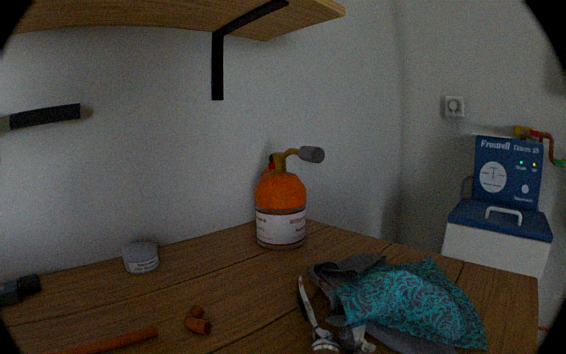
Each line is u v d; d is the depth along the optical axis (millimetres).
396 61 1055
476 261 553
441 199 1056
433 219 1096
